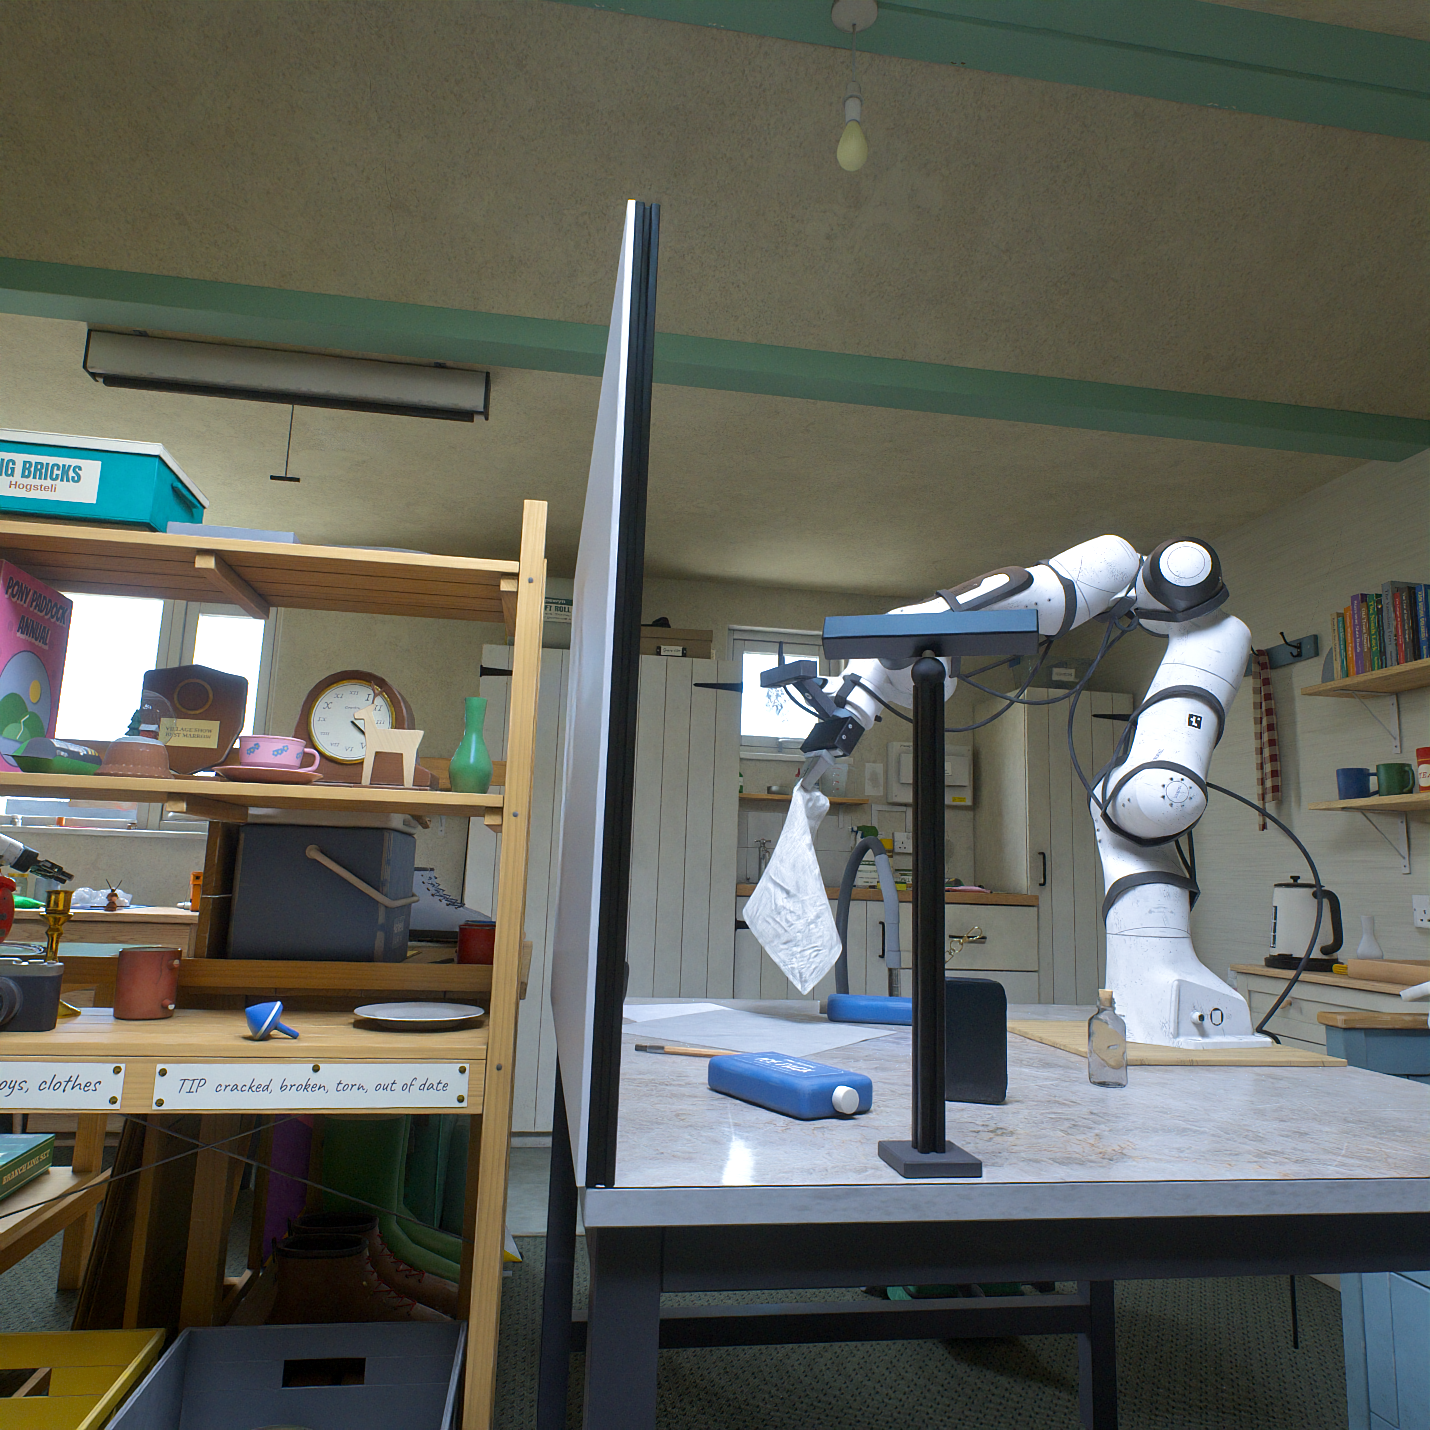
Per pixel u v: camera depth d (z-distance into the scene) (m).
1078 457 3.045
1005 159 2.225
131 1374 1.289
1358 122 2.169
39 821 3.980
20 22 1.944
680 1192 0.693
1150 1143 0.859
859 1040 1.349
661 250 2.335
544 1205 2.841
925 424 2.863
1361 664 2.755
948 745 4.433
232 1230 2.571
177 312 2.331
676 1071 1.101
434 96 2.075
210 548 1.336
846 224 2.313
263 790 1.300
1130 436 2.893
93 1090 1.217
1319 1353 2.095
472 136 2.135
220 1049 1.246
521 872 1.333
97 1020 1.388
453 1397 1.252
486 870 3.519
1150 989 1.378
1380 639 2.696
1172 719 1.437
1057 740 4.048
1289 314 2.537
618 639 0.745
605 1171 0.688
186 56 2.000
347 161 2.159
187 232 2.250
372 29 1.983
